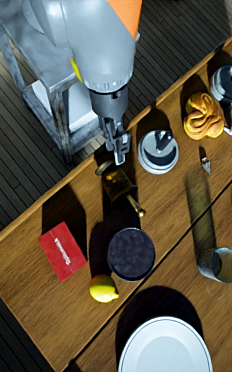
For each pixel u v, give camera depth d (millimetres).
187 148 760
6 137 1415
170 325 602
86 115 1260
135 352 578
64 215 657
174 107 792
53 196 666
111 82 378
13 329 1188
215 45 1818
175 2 1864
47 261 622
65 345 579
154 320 597
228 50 886
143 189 706
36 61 746
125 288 630
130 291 630
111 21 305
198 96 760
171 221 692
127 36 335
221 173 753
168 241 676
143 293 633
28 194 1355
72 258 584
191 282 658
